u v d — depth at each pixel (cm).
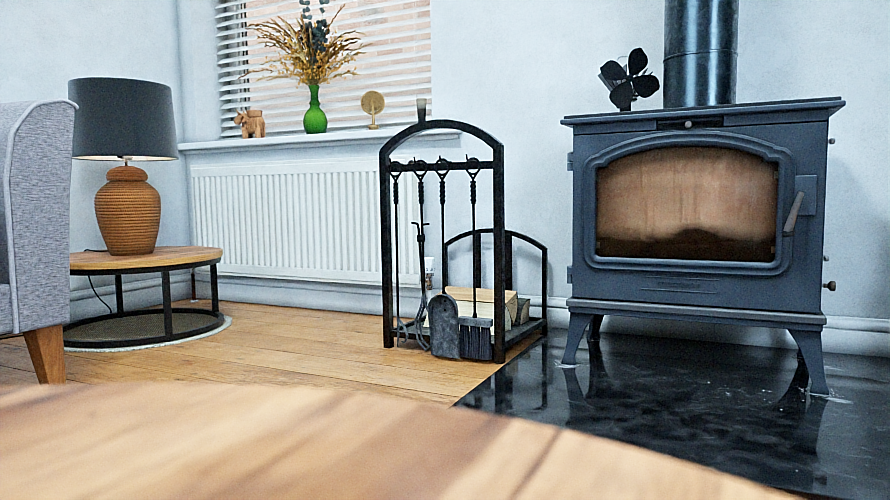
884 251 162.6
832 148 165.8
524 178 206.3
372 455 24.4
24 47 215.2
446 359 173.5
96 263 186.5
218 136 286.0
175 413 29.5
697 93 149.9
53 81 224.7
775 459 102.9
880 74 159.5
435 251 224.3
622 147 149.7
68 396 32.2
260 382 155.0
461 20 211.5
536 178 204.4
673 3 152.7
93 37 238.1
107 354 184.7
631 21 186.2
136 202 204.2
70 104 140.7
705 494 20.9
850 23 161.5
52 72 224.2
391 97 244.8
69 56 229.8
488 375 157.9
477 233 210.4
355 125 250.3
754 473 98.0
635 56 167.0
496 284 166.3
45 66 221.9
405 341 179.9
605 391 138.8
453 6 212.4
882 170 161.2
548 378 148.9
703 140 140.9
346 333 207.5
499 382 146.4
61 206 139.5
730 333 180.0
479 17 208.4
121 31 248.8
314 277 240.5
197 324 222.9
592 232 154.6
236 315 241.2
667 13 155.4
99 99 192.7
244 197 254.3
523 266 209.3
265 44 258.6
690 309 144.9
